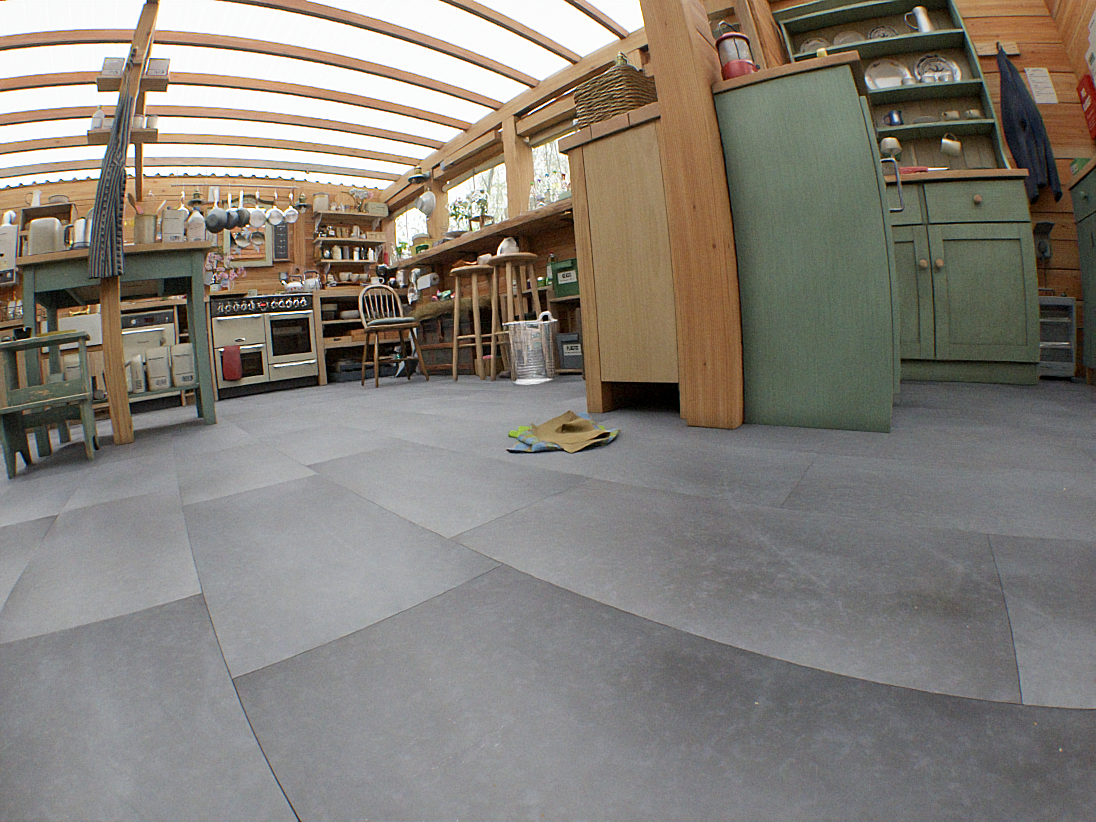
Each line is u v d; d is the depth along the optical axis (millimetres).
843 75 731
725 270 982
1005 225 1127
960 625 240
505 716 258
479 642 344
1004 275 1182
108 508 655
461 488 766
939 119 1436
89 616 308
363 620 376
